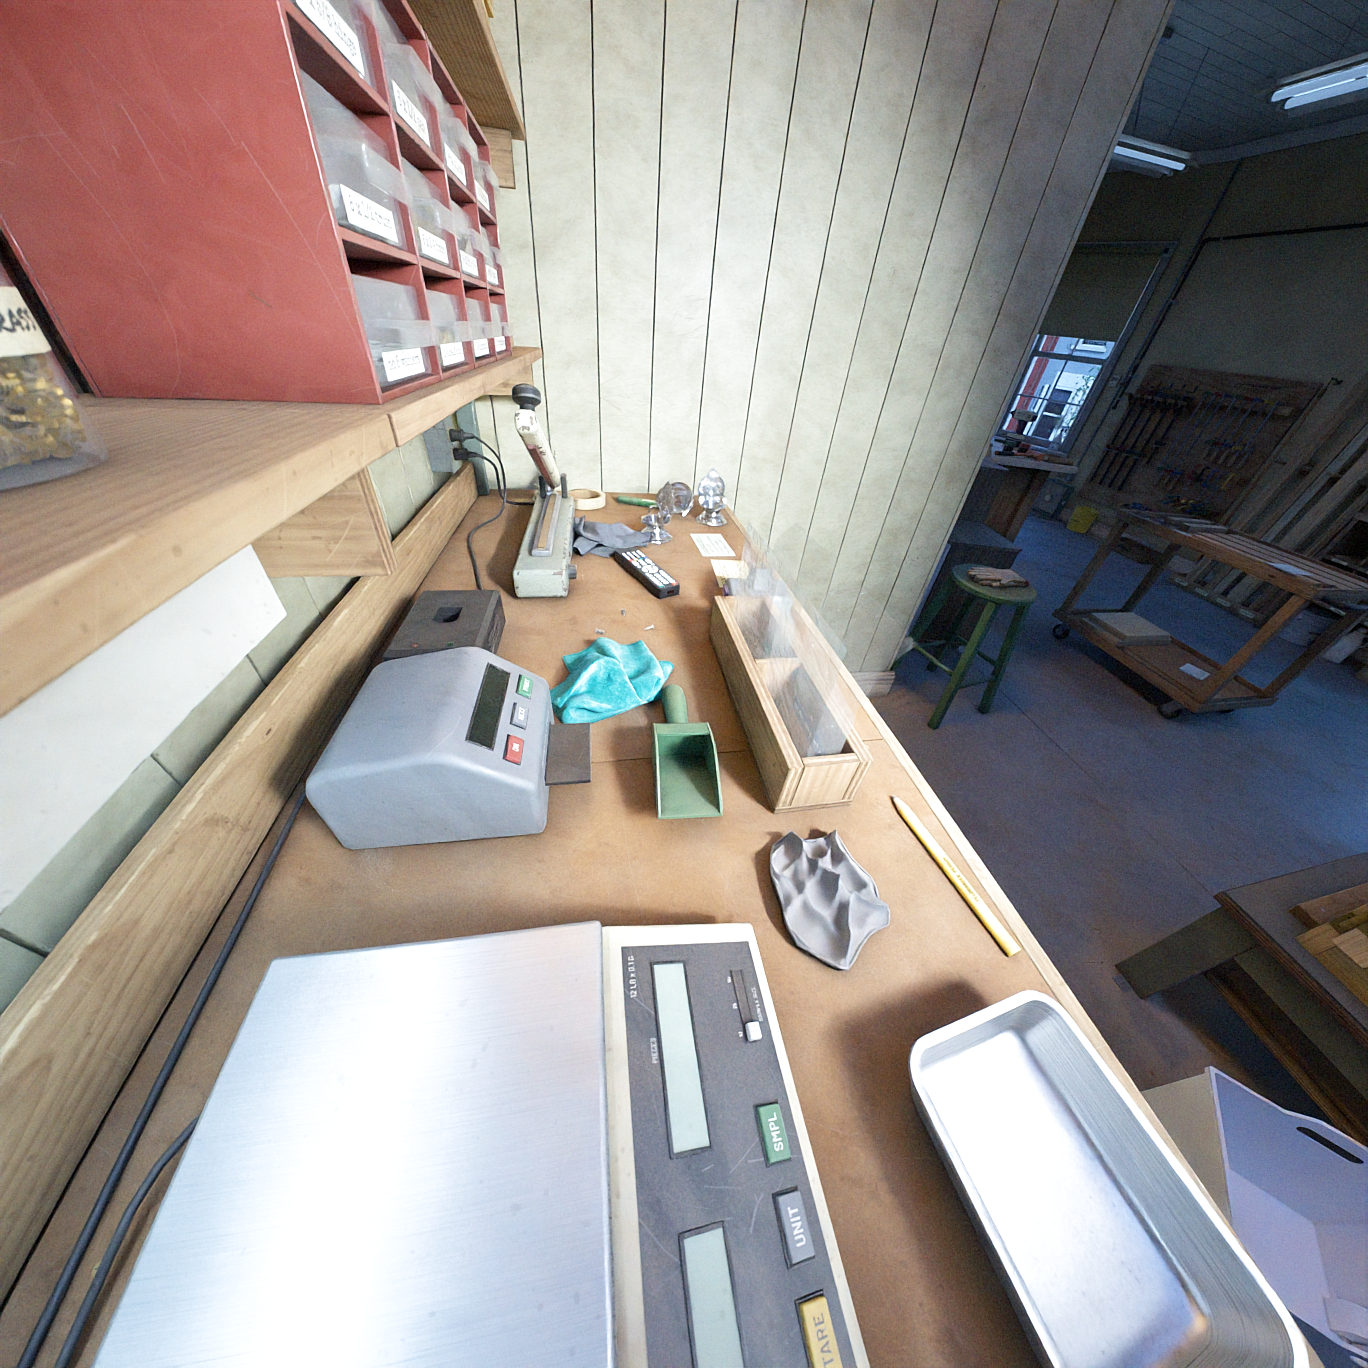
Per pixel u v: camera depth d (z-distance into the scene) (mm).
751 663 534
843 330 1156
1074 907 1332
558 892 373
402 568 686
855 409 1290
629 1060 244
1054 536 4507
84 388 287
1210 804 1720
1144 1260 229
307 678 450
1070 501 4996
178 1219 164
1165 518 2252
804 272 1063
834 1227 236
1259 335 3348
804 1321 185
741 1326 179
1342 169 2819
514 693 424
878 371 1234
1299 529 3068
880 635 1875
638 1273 183
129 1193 215
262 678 454
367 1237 168
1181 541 2006
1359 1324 670
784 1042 304
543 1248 172
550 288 999
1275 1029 916
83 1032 229
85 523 113
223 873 334
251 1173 178
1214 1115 748
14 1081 197
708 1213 205
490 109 685
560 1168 191
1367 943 759
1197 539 1948
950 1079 293
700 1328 176
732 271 1038
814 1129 269
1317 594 1594
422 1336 151
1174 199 3729
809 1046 304
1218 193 3490
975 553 2106
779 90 858
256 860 365
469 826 379
